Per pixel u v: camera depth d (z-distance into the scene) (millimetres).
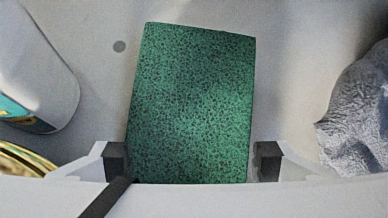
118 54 226
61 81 172
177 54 189
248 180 208
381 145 183
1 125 208
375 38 242
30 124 171
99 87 219
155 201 82
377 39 242
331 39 238
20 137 207
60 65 170
